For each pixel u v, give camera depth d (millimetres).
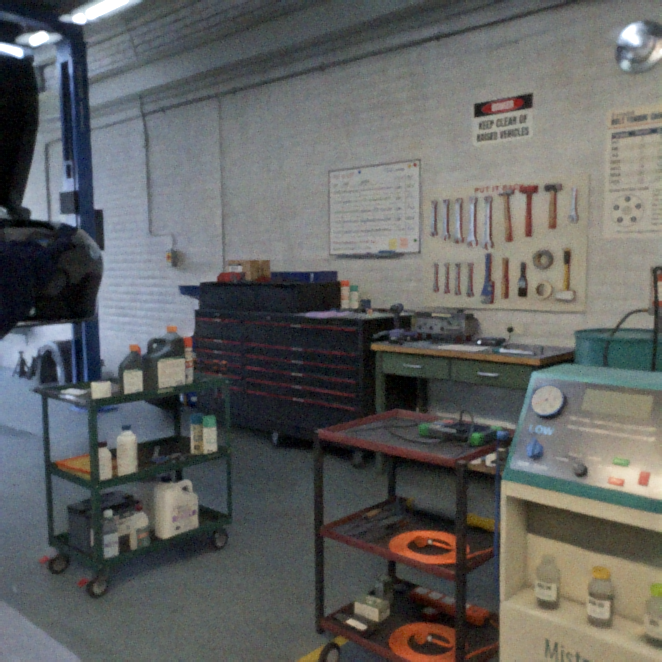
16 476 4758
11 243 4611
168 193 7055
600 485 1705
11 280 4098
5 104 4599
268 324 5206
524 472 1835
